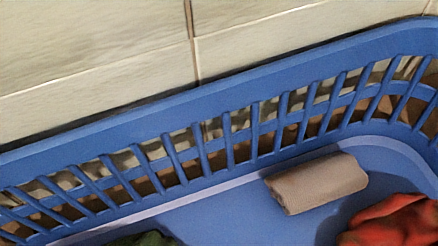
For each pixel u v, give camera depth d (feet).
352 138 2.676
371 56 2.097
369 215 2.394
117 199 2.602
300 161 2.644
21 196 2.045
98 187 2.213
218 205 2.575
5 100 1.717
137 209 2.521
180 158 2.248
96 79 1.789
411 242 2.325
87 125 1.893
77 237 2.517
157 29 1.645
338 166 2.444
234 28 1.785
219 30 1.779
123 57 1.722
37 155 1.868
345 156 2.468
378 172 2.627
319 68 2.038
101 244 2.512
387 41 2.045
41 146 1.861
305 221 2.549
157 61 1.814
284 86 2.059
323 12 1.875
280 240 2.520
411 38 2.067
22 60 1.556
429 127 2.721
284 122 2.302
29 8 1.365
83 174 2.081
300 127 2.395
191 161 2.665
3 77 1.599
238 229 2.537
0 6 1.321
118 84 1.866
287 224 2.545
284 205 2.412
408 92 2.354
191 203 2.578
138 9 1.524
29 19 1.404
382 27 2.020
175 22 1.642
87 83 1.793
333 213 2.562
